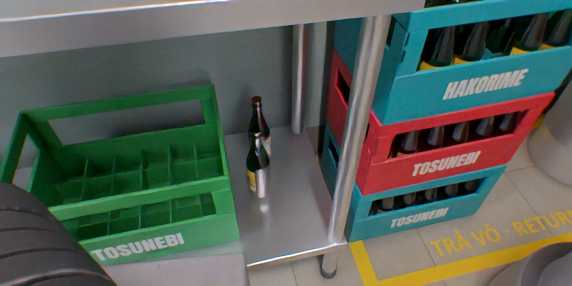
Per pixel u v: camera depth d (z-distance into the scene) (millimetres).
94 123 1030
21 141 811
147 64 942
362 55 531
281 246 909
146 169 963
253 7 407
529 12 653
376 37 504
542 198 1266
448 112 797
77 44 388
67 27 374
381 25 492
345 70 903
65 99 955
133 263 361
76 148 949
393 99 715
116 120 1041
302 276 1065
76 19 370
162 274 354
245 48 979
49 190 898
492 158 987
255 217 960
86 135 1052
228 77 1031
